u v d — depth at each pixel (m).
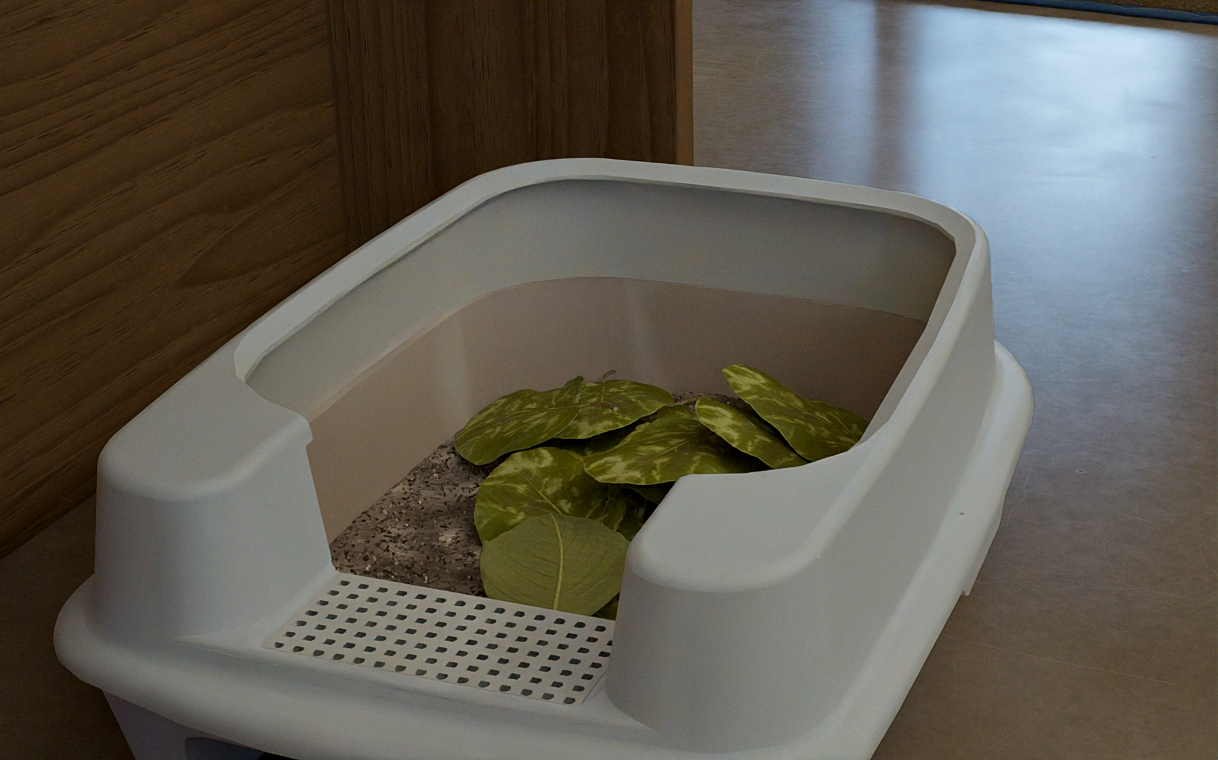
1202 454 1.263
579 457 1.156
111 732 0.983
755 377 1.168
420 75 1.357
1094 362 1.387
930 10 2.240
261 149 1.313
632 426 1.215
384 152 1.391
